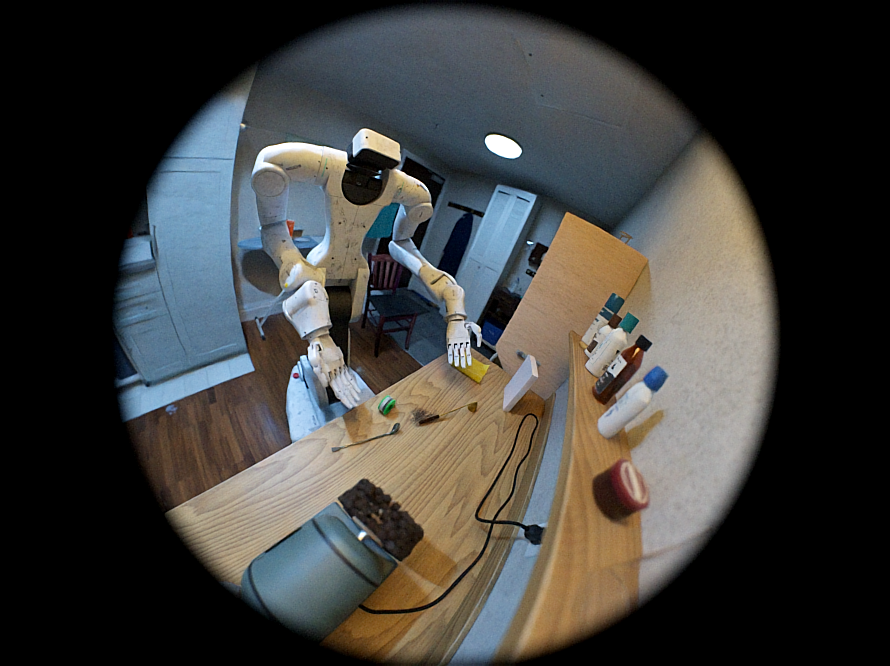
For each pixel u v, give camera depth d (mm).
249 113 544
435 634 123
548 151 1047
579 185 1309
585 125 588
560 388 783
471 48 358
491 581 198
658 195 529
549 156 1112
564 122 653
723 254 140
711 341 142
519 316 828
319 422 900
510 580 184
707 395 120
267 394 1107
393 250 817
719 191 140
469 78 569
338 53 395
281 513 217
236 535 140
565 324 727
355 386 447
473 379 766
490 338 2756
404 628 125
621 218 1366
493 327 2679
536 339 812
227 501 173
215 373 963
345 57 436
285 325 1717
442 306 3156
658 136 350
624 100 305
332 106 944
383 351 2019
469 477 435
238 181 825
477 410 644
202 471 503
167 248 440
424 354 2231
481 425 595
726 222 130
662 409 191
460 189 2629
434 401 614
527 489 393
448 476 422
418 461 432
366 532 181
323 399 749
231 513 163
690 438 117
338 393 384
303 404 866
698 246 215
